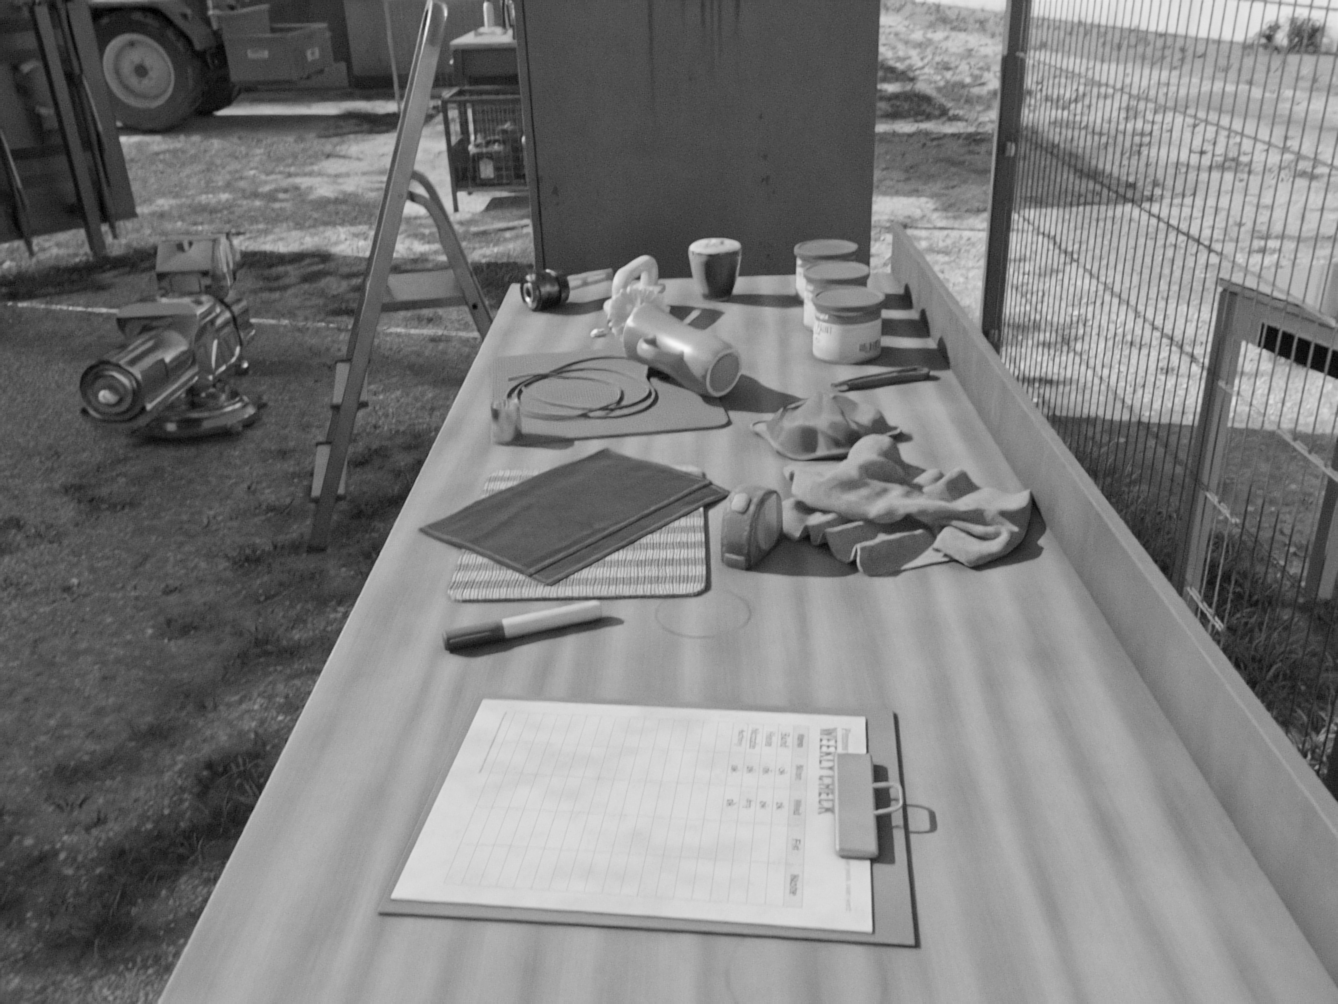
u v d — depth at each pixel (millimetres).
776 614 1038
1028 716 894
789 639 1001
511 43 7100
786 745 864
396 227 2873
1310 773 703
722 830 785
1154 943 695
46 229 6011
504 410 1388
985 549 1106
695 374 1478
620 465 1327
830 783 824
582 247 2362
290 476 3566
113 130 6150
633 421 1451
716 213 2331
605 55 2213
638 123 2262
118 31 9848
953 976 678
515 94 7663
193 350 3692
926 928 710
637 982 681
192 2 10666
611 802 814
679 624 1029
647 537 1171
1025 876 746
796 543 1157
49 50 5671
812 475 1224
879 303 1601
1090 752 853
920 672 951
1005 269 3604
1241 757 766
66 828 2172
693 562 1121
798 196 2315
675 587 1079
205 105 11089
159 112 10102
